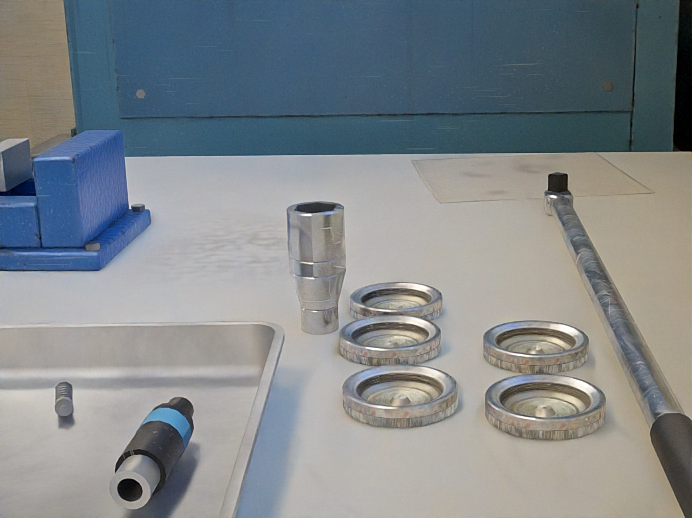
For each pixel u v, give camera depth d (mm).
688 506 460
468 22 1351
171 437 514
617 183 1077
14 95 3367
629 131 1370
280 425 577
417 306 742
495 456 536
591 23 1336
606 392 604
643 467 520
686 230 911
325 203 703
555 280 795
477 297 764
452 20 1353
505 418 557
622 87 1353
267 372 566
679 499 473
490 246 884
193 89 1411
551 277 802
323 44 1378
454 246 887
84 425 581
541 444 546
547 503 491
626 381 617
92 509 496
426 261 850
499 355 638
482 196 1043
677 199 1012
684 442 501
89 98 1433
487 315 729
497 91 1371
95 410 599
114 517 488
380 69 1379
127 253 897
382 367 618
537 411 575
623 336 638
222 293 790
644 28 1334
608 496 495
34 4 3283
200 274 836
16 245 862
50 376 644
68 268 852
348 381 600
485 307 744
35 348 644
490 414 569
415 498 499
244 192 1094
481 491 503
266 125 1417
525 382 597
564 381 595
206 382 632
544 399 591
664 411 537
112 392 622
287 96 1401
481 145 1394
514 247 879
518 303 750
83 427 579
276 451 548
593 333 691
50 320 746
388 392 607
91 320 743
